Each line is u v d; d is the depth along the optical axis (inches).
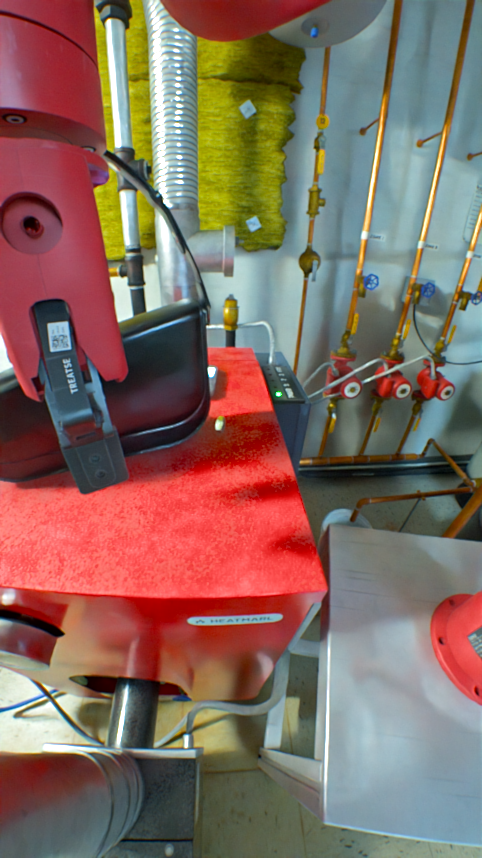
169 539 8.69
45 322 3.71
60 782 6.47
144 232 31.02
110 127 23.99
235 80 22.56
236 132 25.32
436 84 23.01
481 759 6.54
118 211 29.25
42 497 9.79
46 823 5.03
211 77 22.22
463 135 26.05
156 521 9.27
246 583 7.52
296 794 8.60
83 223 3.36
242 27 3.43
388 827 5.51
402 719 7.83
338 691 8.78
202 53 20.45
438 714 7.82
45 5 2.04
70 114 2.90
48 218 3.33
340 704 8.41
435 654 9.53
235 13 3.12
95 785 8.00
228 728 24.16
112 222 30.00
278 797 19.32
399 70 22.45
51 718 23.37
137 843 10.13
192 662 12.58
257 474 11.41
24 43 2.13
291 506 10.01
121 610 8.01
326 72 19.98
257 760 21.81
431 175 29.08
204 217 30.52
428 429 54.42
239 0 2.89
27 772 5.69
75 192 3.13
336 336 42.40
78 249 3.45
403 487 56.09
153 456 12.18
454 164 28.12
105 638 9.92
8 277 3.15
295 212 32.13
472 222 32.19
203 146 25.96
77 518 9.12
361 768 6.78
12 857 3.77
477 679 8.20
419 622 10.77
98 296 3.92
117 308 38.09
